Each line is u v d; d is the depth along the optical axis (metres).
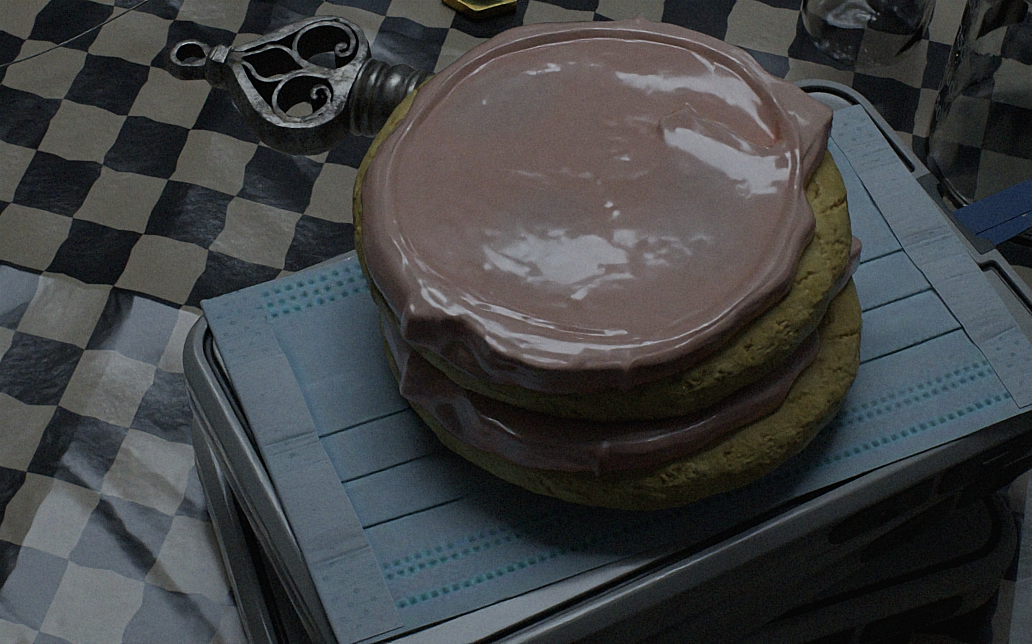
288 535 0.426
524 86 0.451
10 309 0.558
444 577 0.419
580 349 0.401
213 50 0.490
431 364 0.425
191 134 0.600
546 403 0.408
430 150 0.439
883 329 0.460
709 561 0.424
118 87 0.612
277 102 0.481
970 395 0.450
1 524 0.513
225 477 0.494
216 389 0.450
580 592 0.418
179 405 0.539
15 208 0.581
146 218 0.579
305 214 0.583
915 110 0.616
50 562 0.506
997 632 0.502
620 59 0.455
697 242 0.418
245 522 0.489
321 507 0.426
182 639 0.495
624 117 0.444
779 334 0.412
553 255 0.417
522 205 0.426
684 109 0.442
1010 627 0.503
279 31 0.492
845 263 0.427
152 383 0.543
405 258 0.418
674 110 0.445
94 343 0.550
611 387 0.403
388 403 0.445
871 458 0.440
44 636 0.494
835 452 0.441
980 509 0.494
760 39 0.633
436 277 0.415
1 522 0.513
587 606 0.416
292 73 0.484
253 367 0.451
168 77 0.616
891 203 0.484
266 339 0.457
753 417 0.418
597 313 0.407
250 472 0.437
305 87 0.487
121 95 0.610
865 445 0.442
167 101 0.609
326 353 0.456
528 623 0.415
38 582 0.503
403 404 0.445
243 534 0.484
